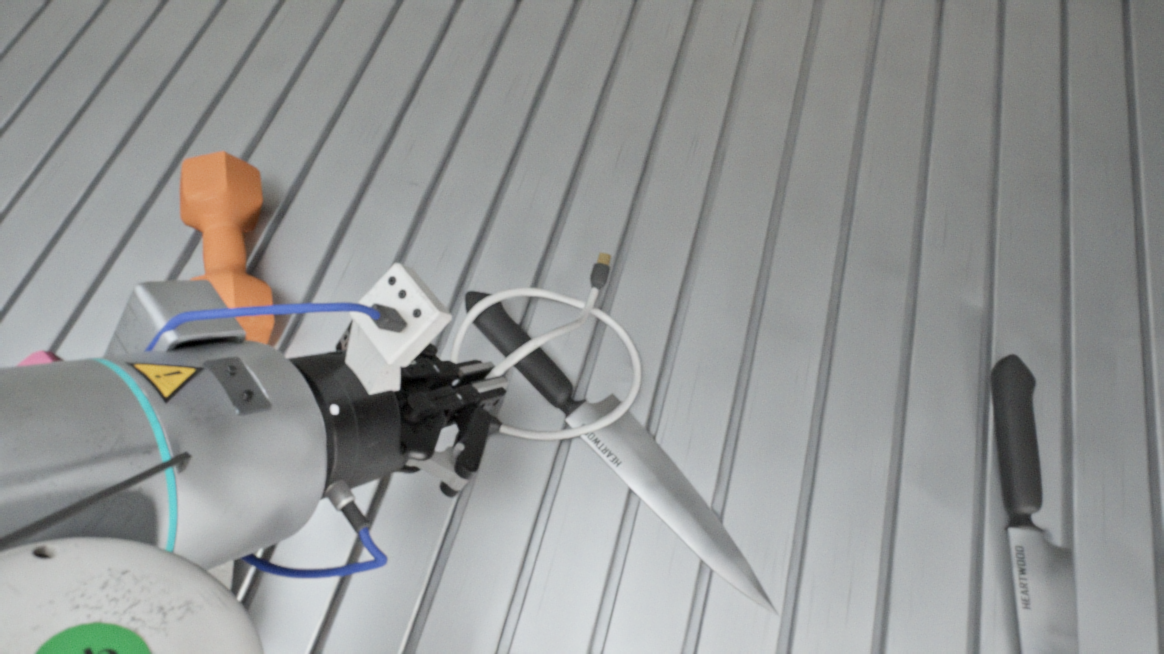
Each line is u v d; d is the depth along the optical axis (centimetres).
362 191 66.4
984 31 72.8
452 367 47.1
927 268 60.9
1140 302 60.5
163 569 23.0
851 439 54.5
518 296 60.4
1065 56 71.9
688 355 57.8
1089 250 61.4
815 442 55.7
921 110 68.4
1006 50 71.6
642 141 67.3
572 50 72.6
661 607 49.6
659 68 71.3
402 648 48.8
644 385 56.7
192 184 58.6
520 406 56.1
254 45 74.6
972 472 53.3
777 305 59.6
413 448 39.8
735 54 72.0
